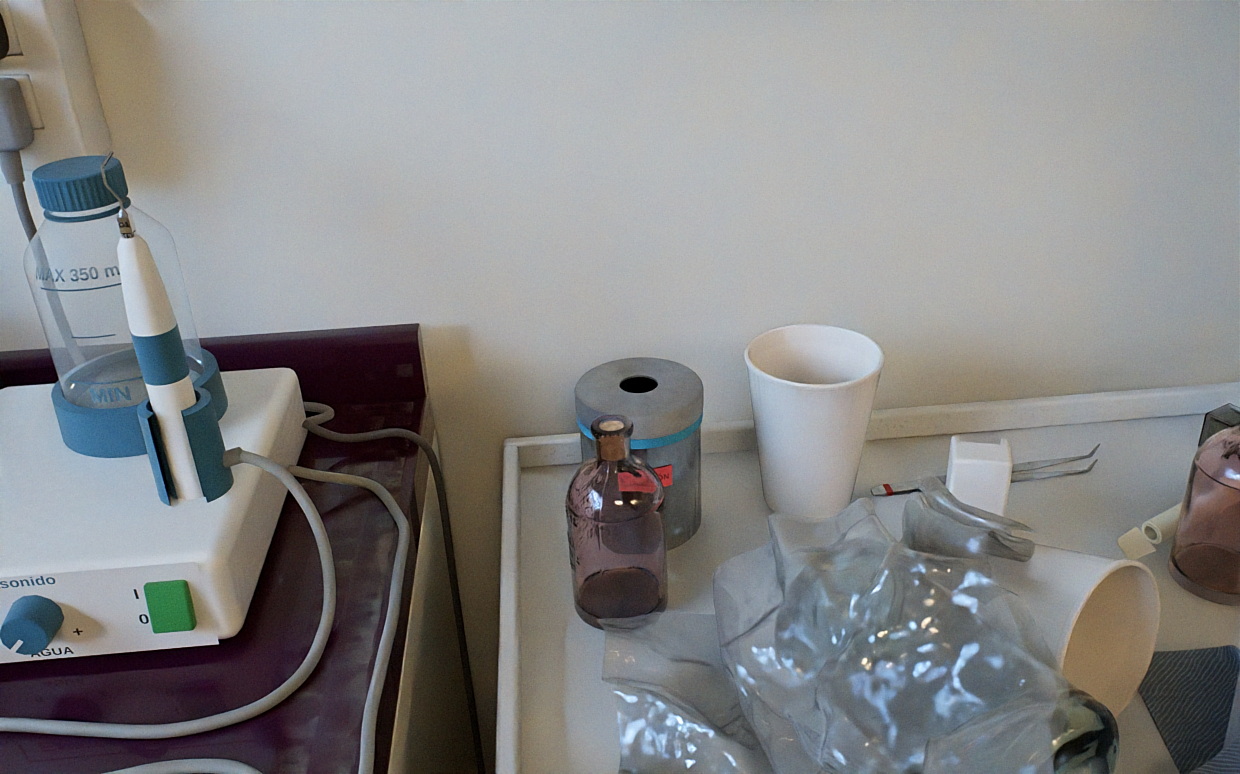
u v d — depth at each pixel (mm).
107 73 625
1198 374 797
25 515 504
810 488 636
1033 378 784
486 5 629
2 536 490
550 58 646
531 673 549
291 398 614
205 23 618
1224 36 681
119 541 484
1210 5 671
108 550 478
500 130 663
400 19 628
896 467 706
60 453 553
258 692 472
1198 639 556
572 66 650
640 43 647
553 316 724
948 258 733
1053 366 781
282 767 434
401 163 666
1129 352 782
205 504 508
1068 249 739
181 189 660
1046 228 730
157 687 476
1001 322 760
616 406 596
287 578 541
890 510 664
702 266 718
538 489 696
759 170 691
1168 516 616
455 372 736
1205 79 693
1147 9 668
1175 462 701
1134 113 699
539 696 535
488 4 629
